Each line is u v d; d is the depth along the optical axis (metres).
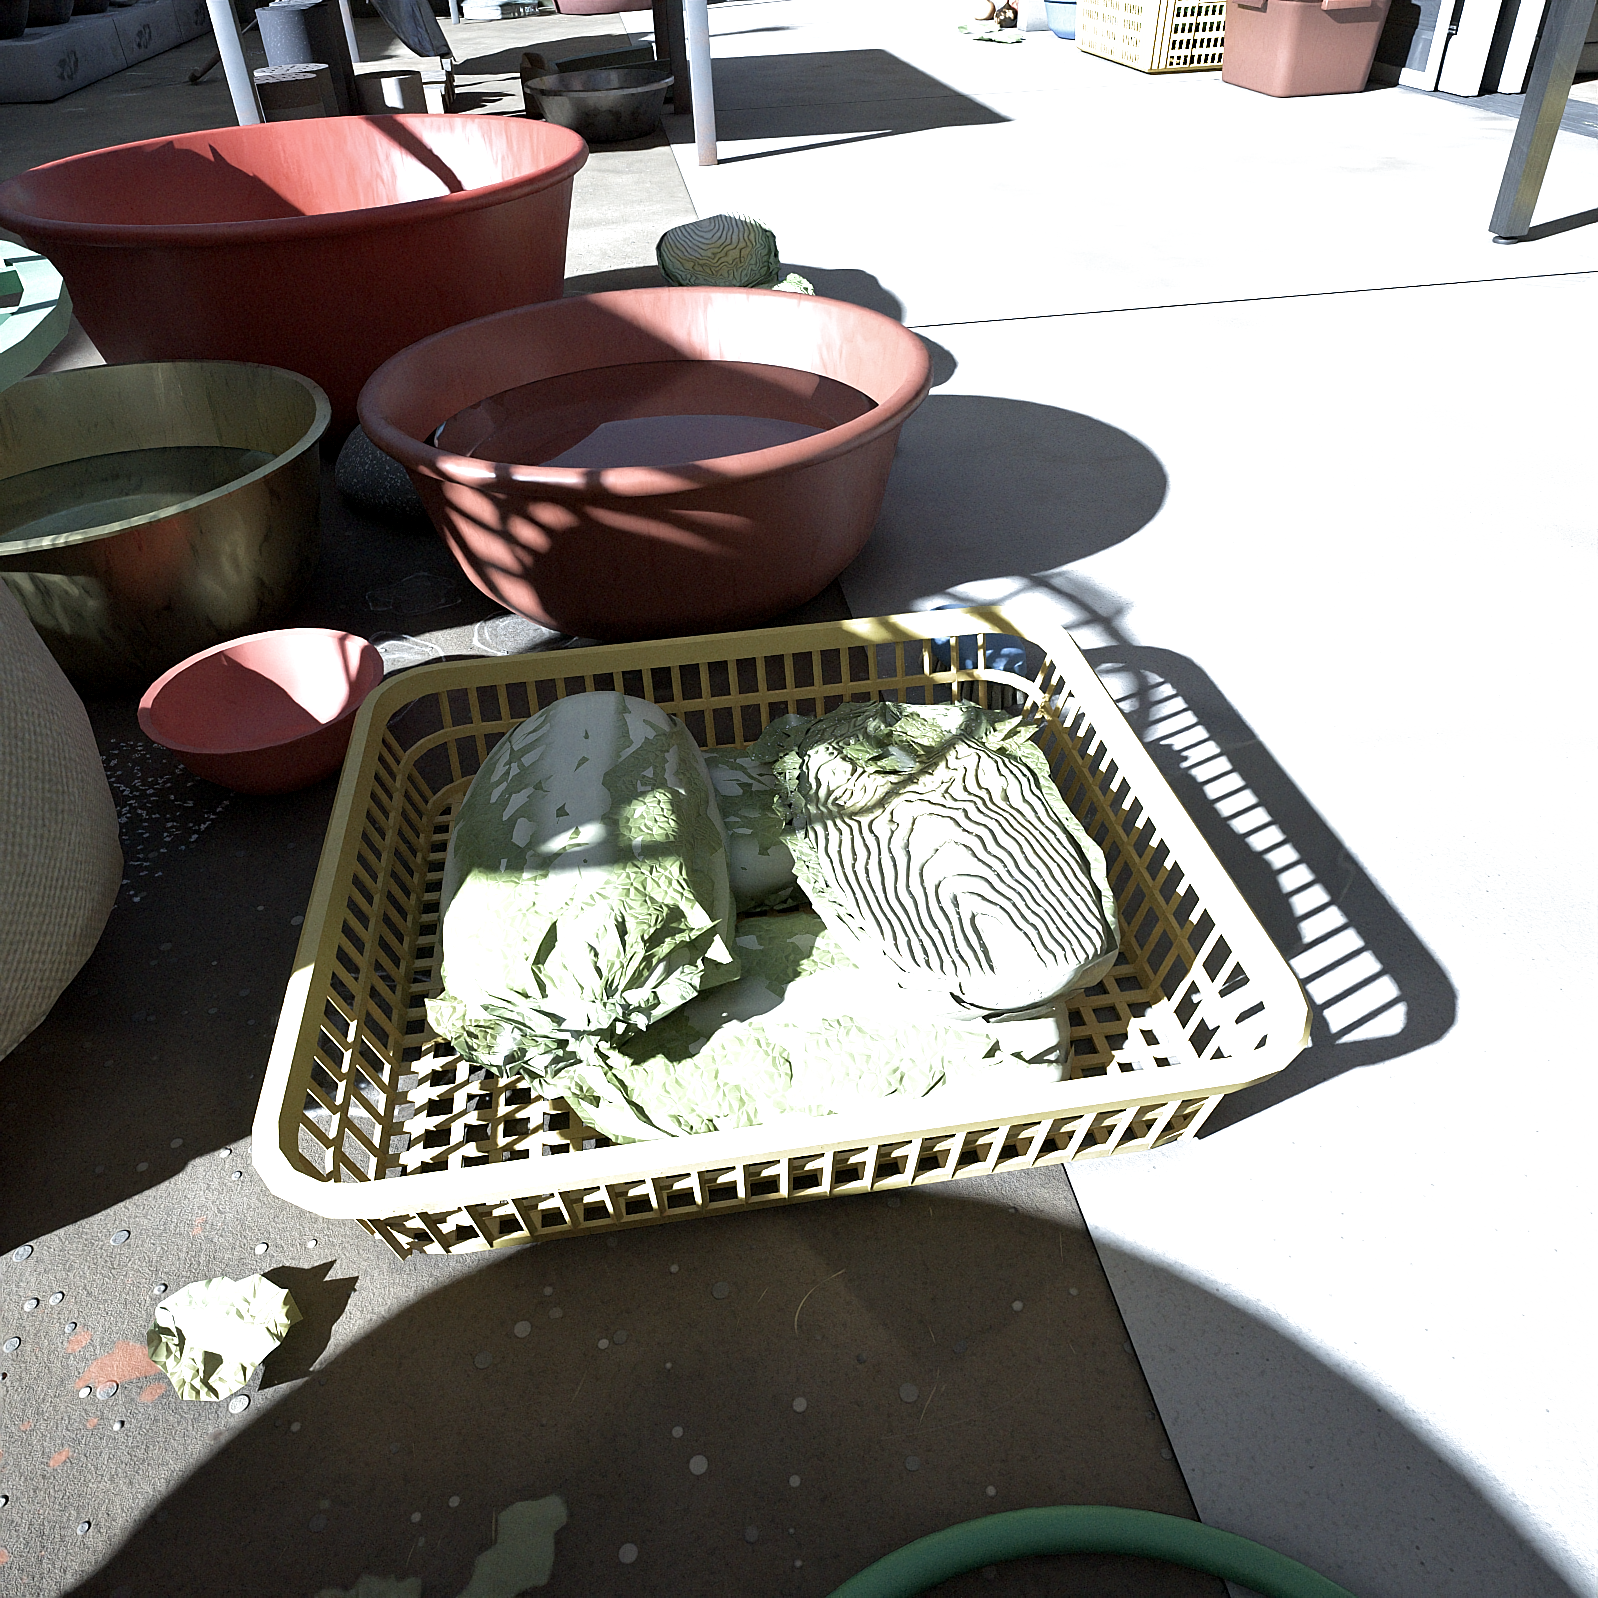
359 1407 0.507
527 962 0.561
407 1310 0.536
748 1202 0.555
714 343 1.186
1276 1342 0.507
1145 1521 0.441
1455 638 0.947
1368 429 1.288
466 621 1.026
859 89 3.335
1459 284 1.693
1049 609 1.006
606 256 1.995
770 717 0.901
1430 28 3.035
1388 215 2.017
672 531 0.871
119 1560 0.462
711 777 0.752
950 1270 0.545
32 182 1.336
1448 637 0.949
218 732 0.872
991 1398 0.499
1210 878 0.611
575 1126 0.600
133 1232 0.574
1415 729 0.852
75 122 3.379
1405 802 0.788
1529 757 0.822
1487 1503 0.456
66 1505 0.480
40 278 0.522
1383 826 0.770
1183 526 1.120
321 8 2.636
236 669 0.885
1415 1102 0.601
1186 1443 0.476
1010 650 0.873
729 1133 0.497
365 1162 0.599
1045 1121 0.532
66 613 0.864
